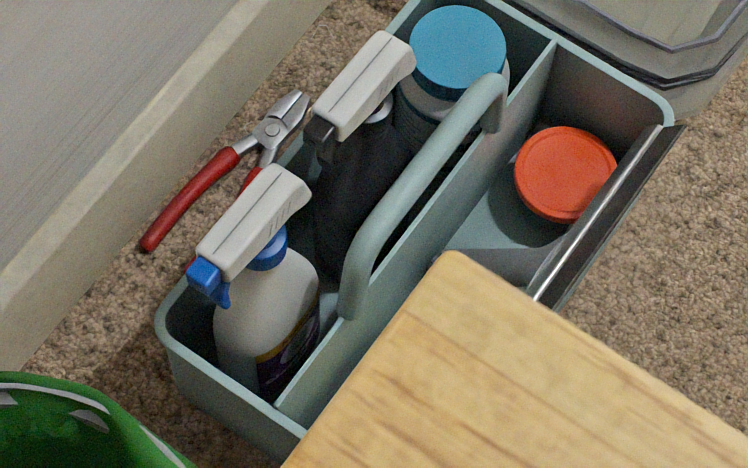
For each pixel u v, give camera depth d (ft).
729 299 3.895
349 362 3.699
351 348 3.632
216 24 3.783
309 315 3.517
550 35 3.733
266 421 3.432
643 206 3.994
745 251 3.949
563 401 0.836
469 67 3.633
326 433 0.825
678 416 0.834
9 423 2.948
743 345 3.846
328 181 3.499
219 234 3.006
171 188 3.975
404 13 3.748
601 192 3.525
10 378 2.909
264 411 3.336
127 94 3.567
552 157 3.868
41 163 3.383
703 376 3.810
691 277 3.917
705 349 3.839
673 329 3.859
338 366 3.618
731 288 3.907
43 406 2.909
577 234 3.459
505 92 3.424
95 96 3.429
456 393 0.836
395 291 3.702
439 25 3.677
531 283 3.441
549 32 3.737
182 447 3.706
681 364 3.822
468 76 3.623
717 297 3.896
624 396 0.838
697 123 4.096
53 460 3.083
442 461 0.821
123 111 3.599
